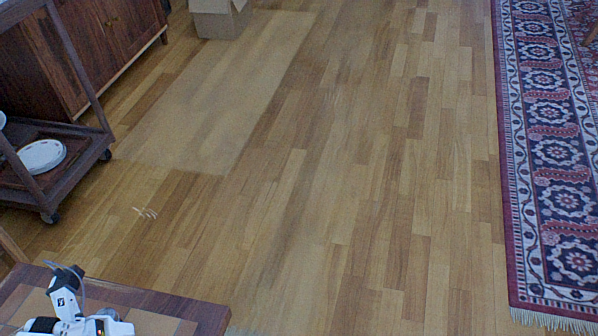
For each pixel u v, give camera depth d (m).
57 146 1.783
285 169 1.849
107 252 1.599
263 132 2.031
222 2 2.499
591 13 2.621
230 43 2.640
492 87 2.173
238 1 2.557
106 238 1.645
